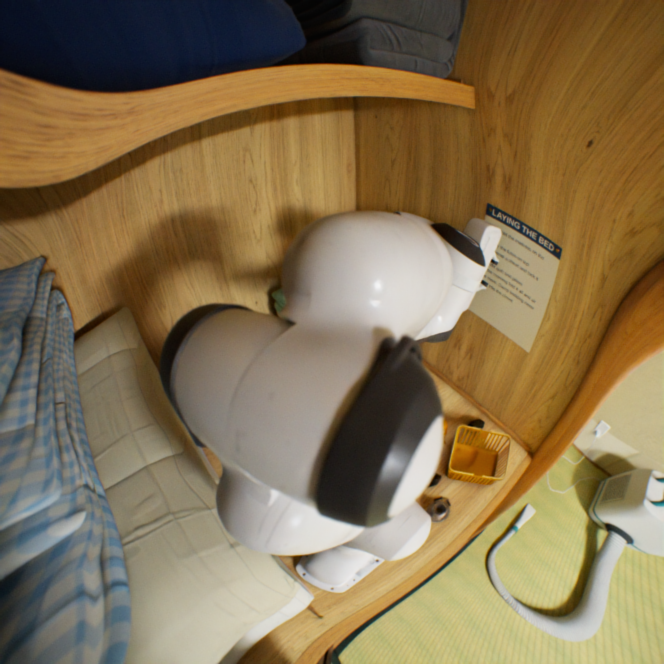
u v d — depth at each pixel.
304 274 0.230
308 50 0.409
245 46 0.267
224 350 0.213
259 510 0.231
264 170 0.787
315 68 0.313
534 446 0.824
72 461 0.276
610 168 0.381
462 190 0.704
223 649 0.281
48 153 0.204
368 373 0.188
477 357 0.912
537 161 0.479
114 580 0.239
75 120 0.203
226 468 0.256
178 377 0.229
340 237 0.221
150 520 0.329
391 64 0.378
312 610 0.571
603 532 1.184
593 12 0.357
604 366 0.506
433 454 0.180
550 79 0.390
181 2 0.226
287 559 0.692
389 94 0.403
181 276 0.804
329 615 0.558
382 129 0.789
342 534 0.289
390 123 0.755
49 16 0.200
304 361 0.196
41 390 0.290
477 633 0.967
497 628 0.976
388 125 0.765
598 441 1.362
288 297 0.250
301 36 0.294
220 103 0.283
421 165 0.761
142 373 0.533
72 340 0.527
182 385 0.225
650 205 0.369
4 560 0.208
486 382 0.919
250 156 0.740
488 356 0.874
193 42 0.239
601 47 0.357
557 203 0.494
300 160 0.832
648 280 0.389
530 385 0.777
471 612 1.011
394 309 0.232
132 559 0.280
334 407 0.177
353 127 0.860
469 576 1.135
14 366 0.240
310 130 0.791
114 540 0.268
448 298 0.503
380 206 0.957
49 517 0.223
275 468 0.184
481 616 0.999
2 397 0.215
